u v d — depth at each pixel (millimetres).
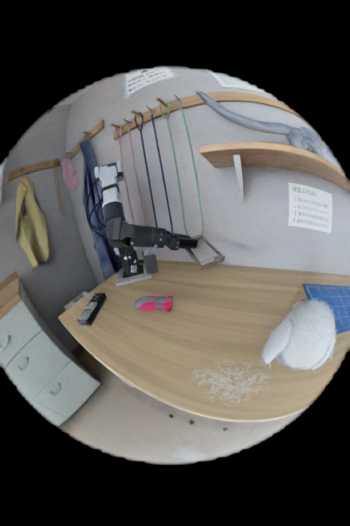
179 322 314
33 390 191
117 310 383
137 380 192
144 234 339
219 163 318
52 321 744
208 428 359
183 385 177
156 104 305
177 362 221
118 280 533
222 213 451
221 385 162
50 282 753
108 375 754
